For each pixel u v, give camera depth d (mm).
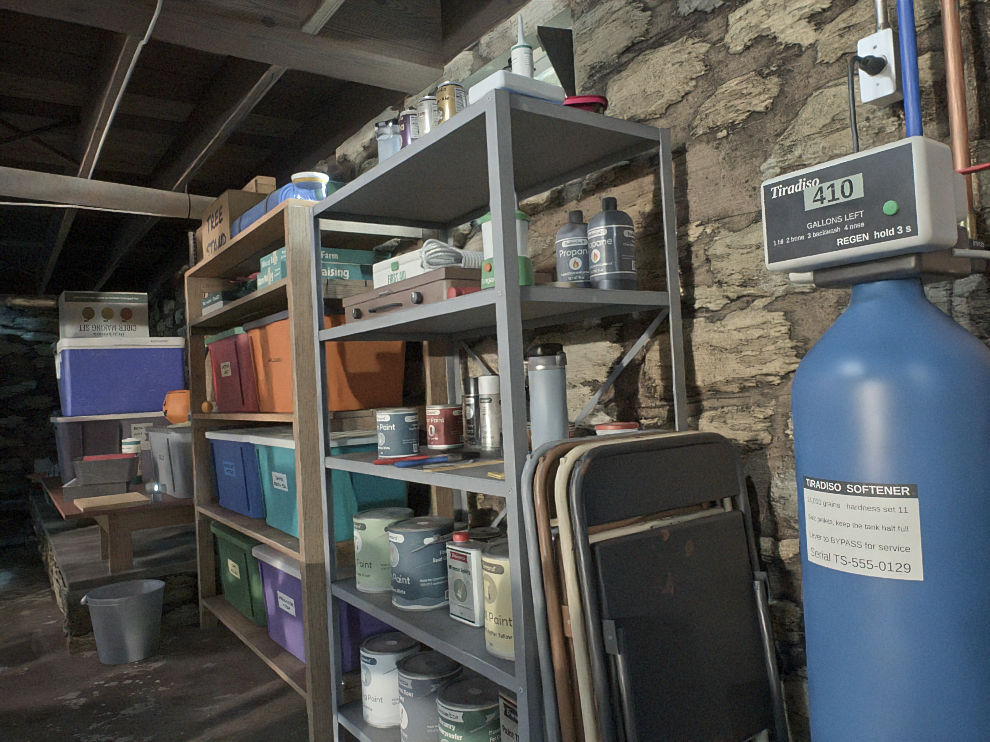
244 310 2647
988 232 1082
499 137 1268
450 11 2309
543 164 1720
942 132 1150
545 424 1507
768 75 1389
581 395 1843
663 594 1186
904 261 860
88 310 4350
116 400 4001
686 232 1561
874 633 841
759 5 1391
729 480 1338
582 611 1148
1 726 2239
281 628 2416
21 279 6581
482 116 1392
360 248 2717
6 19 2354
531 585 1232
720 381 1498
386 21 2240
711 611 1244
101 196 3103
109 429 3920
